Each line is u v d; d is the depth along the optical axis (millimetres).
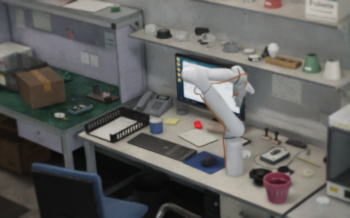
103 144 4832
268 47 4465
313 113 4608
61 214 4367
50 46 6063
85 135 4964
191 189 5554
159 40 4968
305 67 4324
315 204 4057
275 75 4708
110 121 5128
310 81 4230
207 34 4702
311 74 4304
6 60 6009
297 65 4392
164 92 5391
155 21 5260
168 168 4502
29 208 5650
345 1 4083
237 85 4301
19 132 5417
